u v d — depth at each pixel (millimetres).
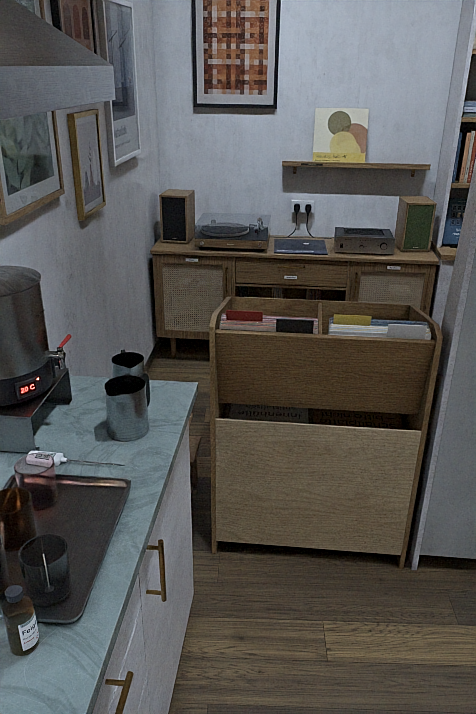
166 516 1524
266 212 3927
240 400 2177
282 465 2184
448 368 1958
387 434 2086
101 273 2816
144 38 3347
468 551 2268
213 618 2121
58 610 1005
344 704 1841
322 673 1934
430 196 3784
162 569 1298
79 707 856
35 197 2016
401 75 3512
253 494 2253
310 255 3544
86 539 1155
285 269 3596
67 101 1108
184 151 3814
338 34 3454
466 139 3372
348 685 1897
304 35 3473
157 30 3536
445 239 3640
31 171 1975
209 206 3946
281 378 2090
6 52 920
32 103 965
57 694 874
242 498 2266
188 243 3754
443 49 3435
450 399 2005
